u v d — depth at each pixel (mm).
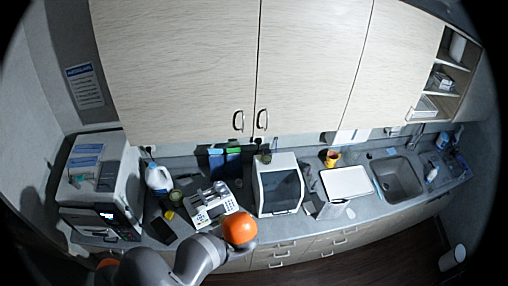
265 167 1307
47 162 1031
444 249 1819
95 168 1055
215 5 623
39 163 943
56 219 1025
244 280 1855
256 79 842
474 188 1503
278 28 704
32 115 887
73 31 820
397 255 1913
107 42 632
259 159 1346
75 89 1051
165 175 1367
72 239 1124
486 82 949
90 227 1026
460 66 897
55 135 1146
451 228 1802
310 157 1709
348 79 879
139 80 763
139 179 1344
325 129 1070
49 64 892
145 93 806
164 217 1336
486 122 1323
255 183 1361
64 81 998
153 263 534
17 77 707
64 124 1201
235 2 624
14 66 662
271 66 806
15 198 665
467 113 1171
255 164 1324
